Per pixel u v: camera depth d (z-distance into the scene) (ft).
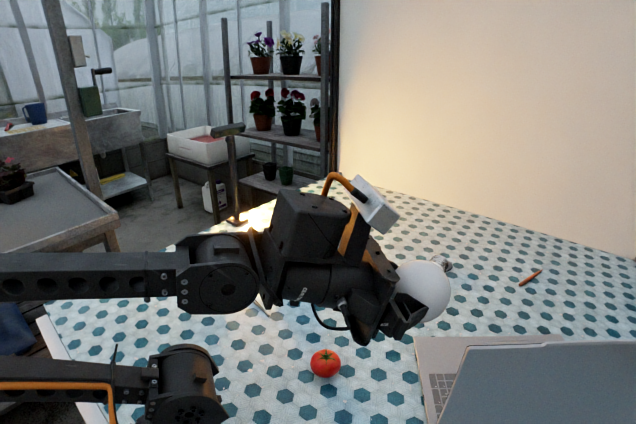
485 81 3.578
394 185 4.863
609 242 3.263
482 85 3.616
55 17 3.327
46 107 8.525
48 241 2.817
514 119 3.527
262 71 6.753
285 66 6.222
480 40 3.436
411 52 3.995
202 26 8.707
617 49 2.670
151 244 7.880
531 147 3.511
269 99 7.125
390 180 4.876
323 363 1.957
